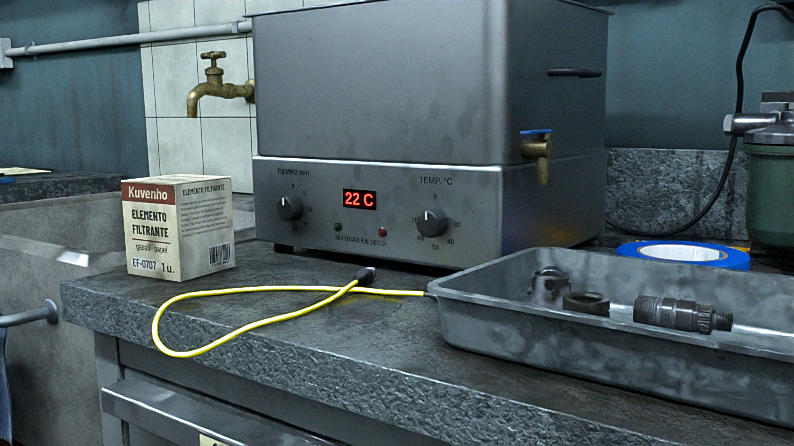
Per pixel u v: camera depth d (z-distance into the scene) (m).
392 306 0.604
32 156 1.910
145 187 0.708
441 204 0.679
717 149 0.888
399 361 0.477
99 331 0.675
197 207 0.714
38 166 1.898
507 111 0.638
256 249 0.859
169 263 0.707
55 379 0.914
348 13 0.712
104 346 0.711
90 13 1.654
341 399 0.495
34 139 1.891
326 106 0.747
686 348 0.391
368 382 0.477
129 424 0.708
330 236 0.771
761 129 0.696
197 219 0.715
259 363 0.542
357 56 0.713
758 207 0.704
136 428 0.701
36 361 0.938
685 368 0.394
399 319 0.570
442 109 0.663
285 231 0.811
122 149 1.655
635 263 0.575
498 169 0.638
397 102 0.692
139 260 0.729
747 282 0.523
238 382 0.595
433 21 0.655
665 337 0.391
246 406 0.594
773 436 0.363
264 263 0.781
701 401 0.393
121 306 0.646
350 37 0.715
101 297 0.664
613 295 0.587
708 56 0.879
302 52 0.757
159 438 0.679
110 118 1.667
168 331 0.607
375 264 0.769
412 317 0.575
